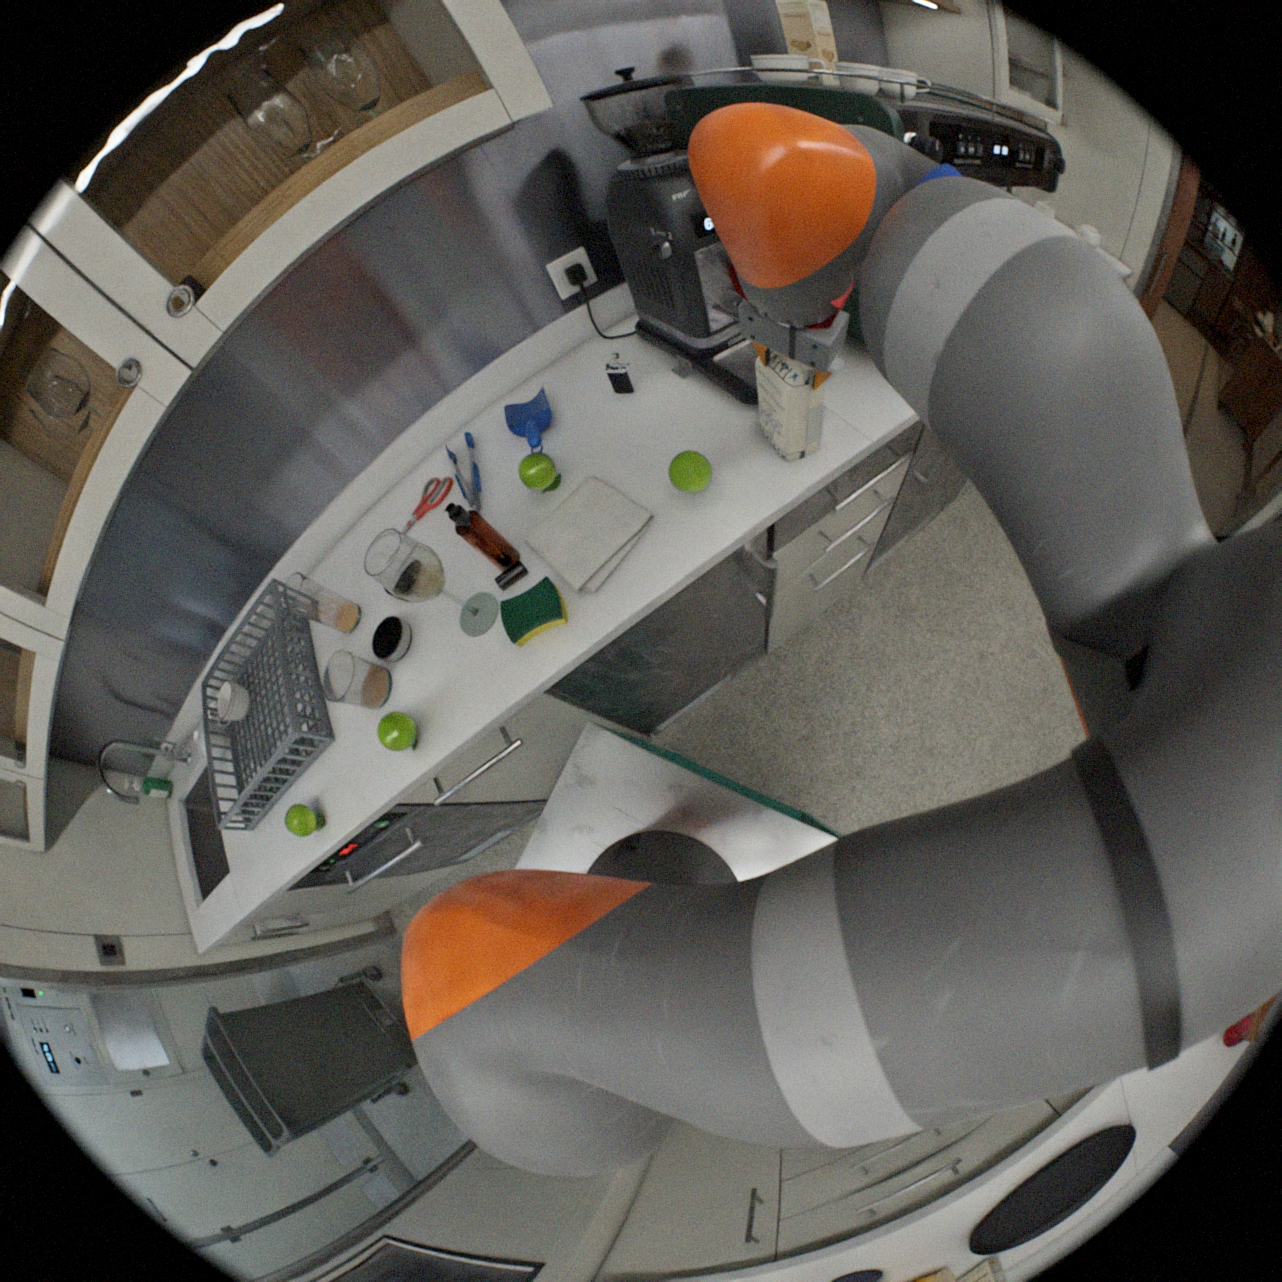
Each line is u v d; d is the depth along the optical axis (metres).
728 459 0.603
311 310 0.445
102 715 0.589
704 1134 0.736
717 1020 0.110
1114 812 0.054
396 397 0.675
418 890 1.379
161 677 0.699
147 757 0.790
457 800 0.825
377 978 1.384
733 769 1.346
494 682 0.602
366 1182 0.790
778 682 1.385
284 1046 0.761
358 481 0.755
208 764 0.657
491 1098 0.141
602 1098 0.151
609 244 0.623
